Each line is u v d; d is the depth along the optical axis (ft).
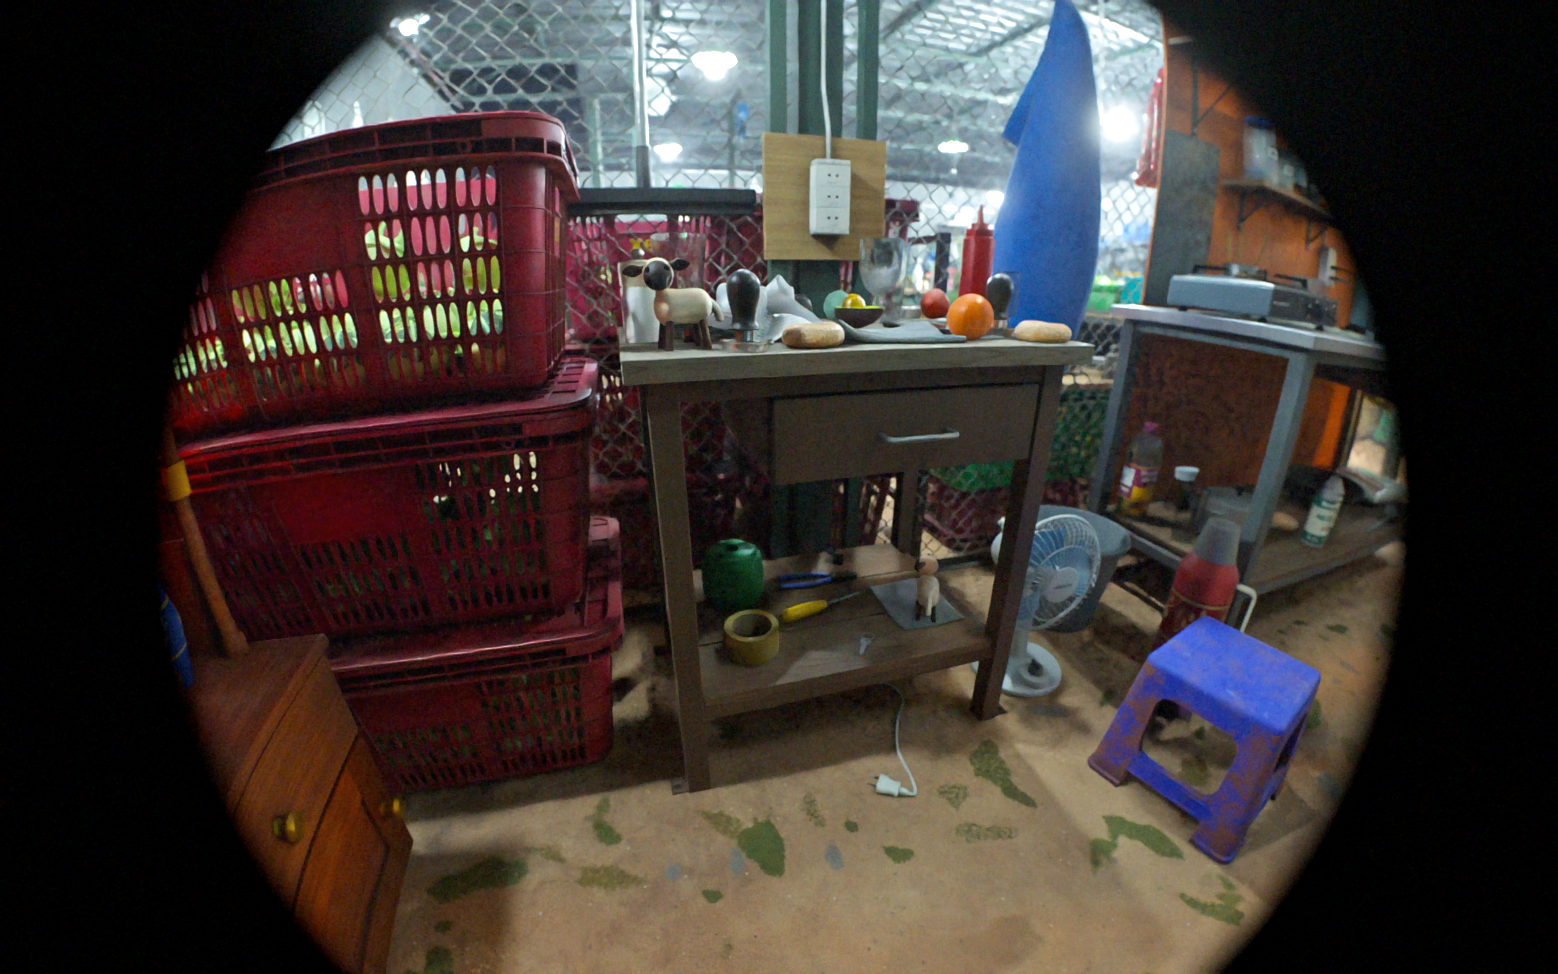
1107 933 2.275
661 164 38.884
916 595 3.831
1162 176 4.354
